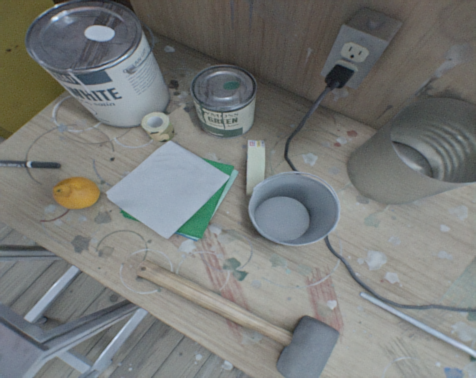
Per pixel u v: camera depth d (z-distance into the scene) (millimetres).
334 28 423
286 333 444
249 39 535
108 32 437
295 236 521
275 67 570
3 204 543
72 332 557
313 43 468
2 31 752
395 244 519
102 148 580
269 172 563
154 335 1272
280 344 469
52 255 988
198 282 499
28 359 458
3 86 845
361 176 512
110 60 416
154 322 1293
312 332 425
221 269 506
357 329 476
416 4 339
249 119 543
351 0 373
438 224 531
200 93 477
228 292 493
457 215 536
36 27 436
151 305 487
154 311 484
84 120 600
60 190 470
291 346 430
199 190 538
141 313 1173
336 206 419
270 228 525
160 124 579
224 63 646
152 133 542
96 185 524
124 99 498
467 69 380
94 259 511
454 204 543
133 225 530
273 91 622
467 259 511
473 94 408
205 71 497
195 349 1255
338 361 461
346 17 398
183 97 617
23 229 528
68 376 1223
